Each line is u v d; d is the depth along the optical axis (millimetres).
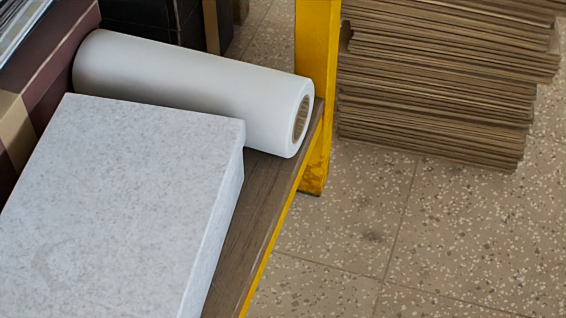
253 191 573
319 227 740
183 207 478
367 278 700
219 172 497
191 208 478
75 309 429
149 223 470
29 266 449
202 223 470
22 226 469
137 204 480
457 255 714
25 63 553
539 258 708
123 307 430
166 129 523
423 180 777
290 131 549
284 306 682
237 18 933
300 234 735
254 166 589
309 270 708
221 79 559
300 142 597
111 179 494
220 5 843
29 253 455
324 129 673
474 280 694
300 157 596
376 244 726
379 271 705
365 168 789
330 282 698
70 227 469
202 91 560
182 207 478
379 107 749
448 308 675
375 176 781
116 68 579
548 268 699
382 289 692
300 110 593
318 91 635
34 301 432
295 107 544
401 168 788
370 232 735
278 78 558
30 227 469
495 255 712
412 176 780
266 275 705
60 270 447
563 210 746
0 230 467
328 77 619
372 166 790
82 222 471
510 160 766
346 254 719
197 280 462
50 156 509
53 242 461
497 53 654
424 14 628
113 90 584
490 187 769
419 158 797
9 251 456
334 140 815
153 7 711
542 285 687
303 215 750
